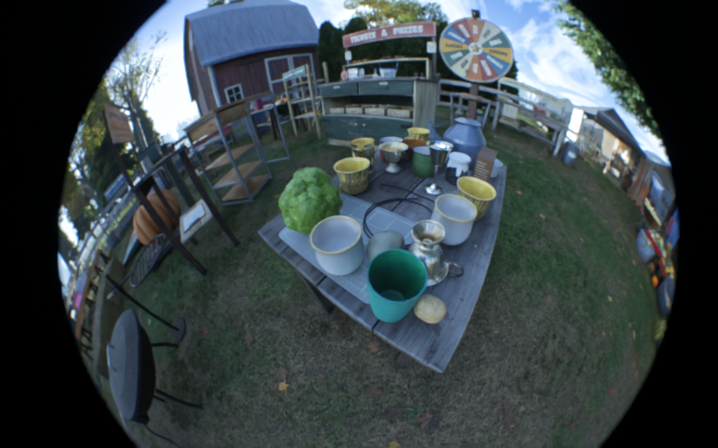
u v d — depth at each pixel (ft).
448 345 0.773
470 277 1.020
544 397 1.222
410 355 0.780
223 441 1.022
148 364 0.819
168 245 3.791
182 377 1.598
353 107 6.590
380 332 0.859
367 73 20.006
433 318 0.773
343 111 6.518
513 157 6.845
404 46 15.001
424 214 1.434
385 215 1.439
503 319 2.340
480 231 1.269
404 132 5.496
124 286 2.794
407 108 5.806
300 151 7.893
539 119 7.231
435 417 1.558
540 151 8.328
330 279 1.092
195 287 3.071
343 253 0.879
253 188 5.462
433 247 0.935
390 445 1.346
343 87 5.457
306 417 1.641
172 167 3.298
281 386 1.934
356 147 1.672
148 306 2.527
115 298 2.010
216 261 3.609
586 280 2.278
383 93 4.875
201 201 3.786
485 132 9.730
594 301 1.899
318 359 2.243
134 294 2.682
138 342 0.807
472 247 1.174
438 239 0.890
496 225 1.300
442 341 0.792
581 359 1.303
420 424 1.523
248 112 4.235
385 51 17.804
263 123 11.804
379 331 0.863
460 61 3.410
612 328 1.227
